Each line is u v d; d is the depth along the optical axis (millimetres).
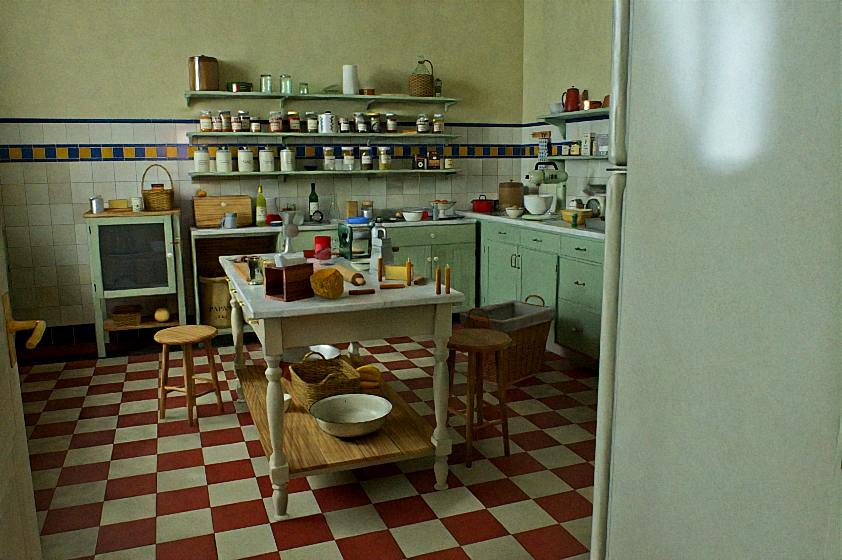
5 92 4557
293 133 5048
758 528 1014
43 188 4731
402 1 5452
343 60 5359
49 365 4445
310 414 3022
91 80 4737
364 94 5277
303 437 2767
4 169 4623
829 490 895
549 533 2399
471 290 5534
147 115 4908
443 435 2680
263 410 3073
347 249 3451
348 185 5531
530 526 2447
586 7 5002
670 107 1132
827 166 867
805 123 893
